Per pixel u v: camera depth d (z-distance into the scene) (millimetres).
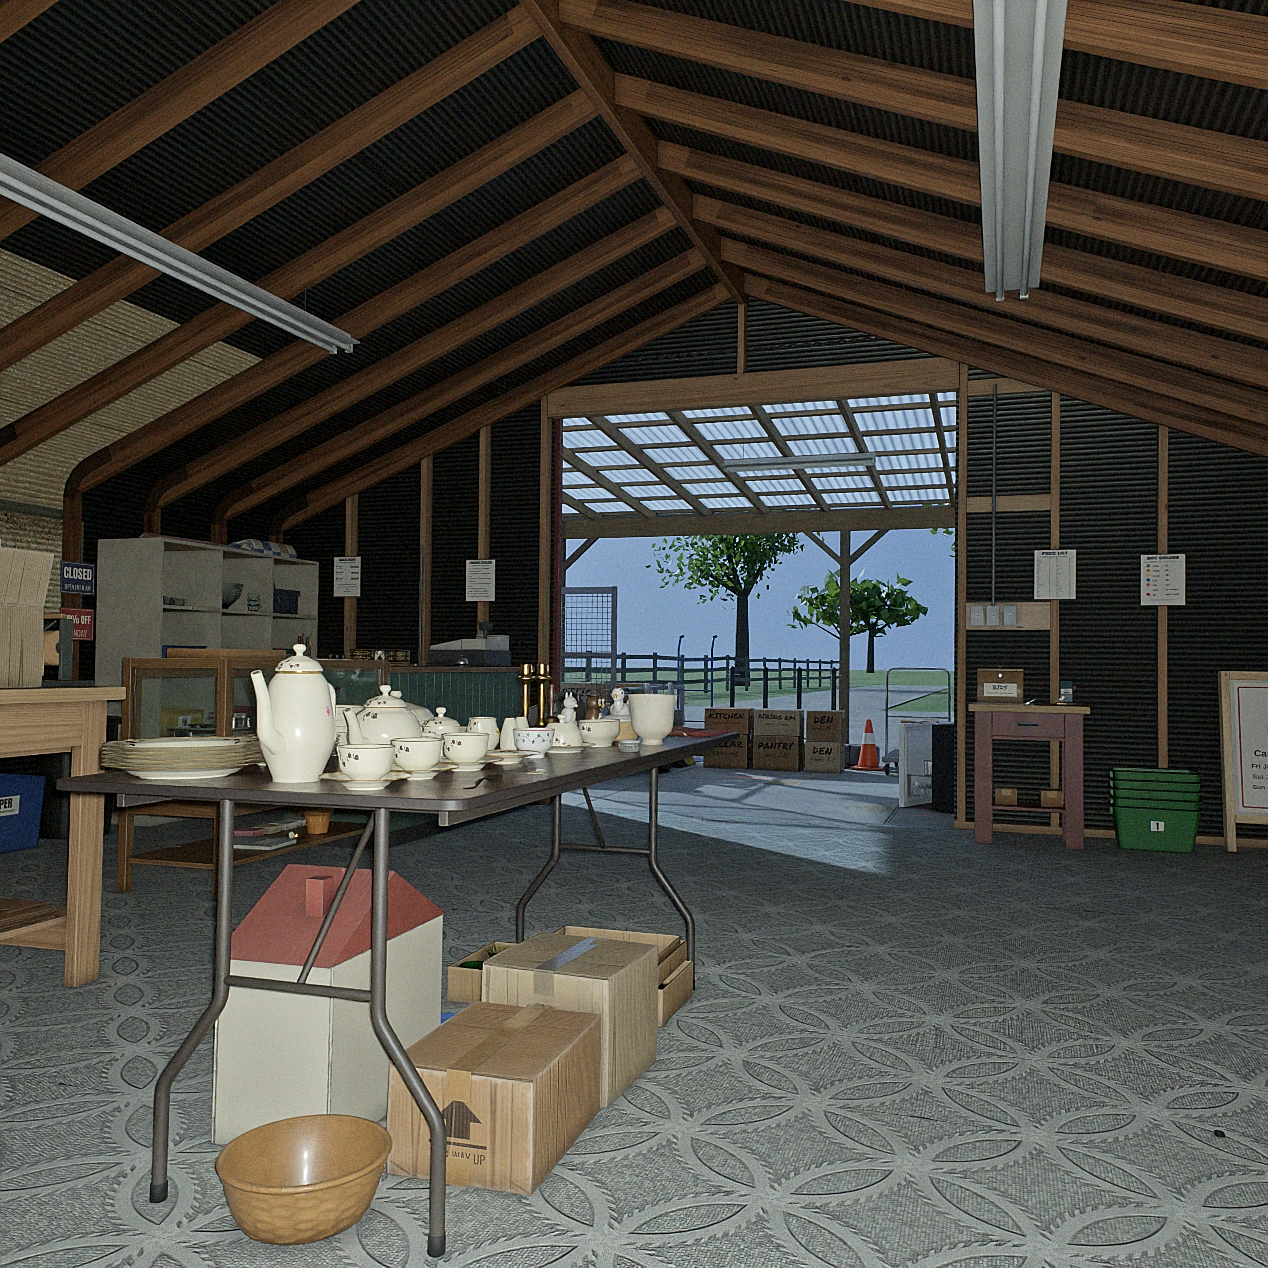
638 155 4985
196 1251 1793
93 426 5987
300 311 5031
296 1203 1779
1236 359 4972
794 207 5023
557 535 7482
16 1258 1780
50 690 3068
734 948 3683
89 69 3739
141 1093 2432
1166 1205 1987
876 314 6690
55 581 6283
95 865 3273
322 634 8034
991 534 6555
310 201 4790
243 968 2172
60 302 4793
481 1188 1997
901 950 3691
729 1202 1958
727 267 6536
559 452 7493
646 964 2561
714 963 3495
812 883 4798
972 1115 2352
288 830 5244
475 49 4180
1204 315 4466
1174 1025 2977
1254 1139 2275
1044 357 5803
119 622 6373
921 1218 1916
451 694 6165
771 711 9966
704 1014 2988
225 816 1928
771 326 7013
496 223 5465
